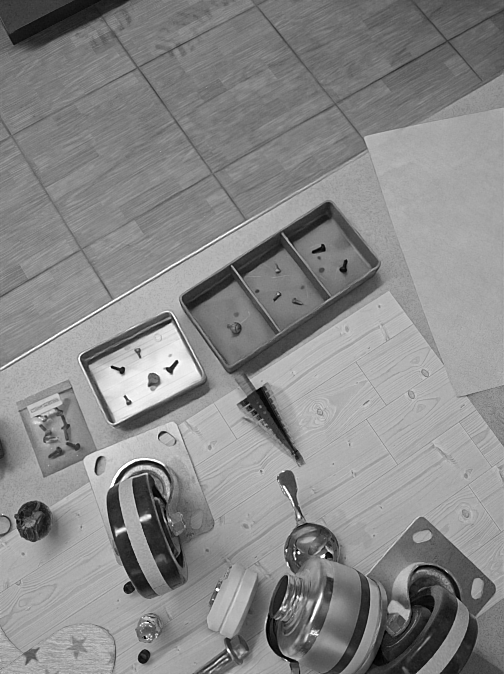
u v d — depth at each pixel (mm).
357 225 661
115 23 1678
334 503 584
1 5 1461
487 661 552
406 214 663
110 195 1545
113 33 1670
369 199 668
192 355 616
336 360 619
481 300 639
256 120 1603
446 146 685
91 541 573
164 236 1518
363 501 585
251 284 638
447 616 448
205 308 631
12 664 542
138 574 451
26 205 1537
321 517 581
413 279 644
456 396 608
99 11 1688
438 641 435
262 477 590
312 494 586
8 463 594
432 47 1667
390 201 667
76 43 1661
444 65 1652
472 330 630
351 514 582
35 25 1642
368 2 1703
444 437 601
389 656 464
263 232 658
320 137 1592
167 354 619
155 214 1533
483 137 688
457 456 596
